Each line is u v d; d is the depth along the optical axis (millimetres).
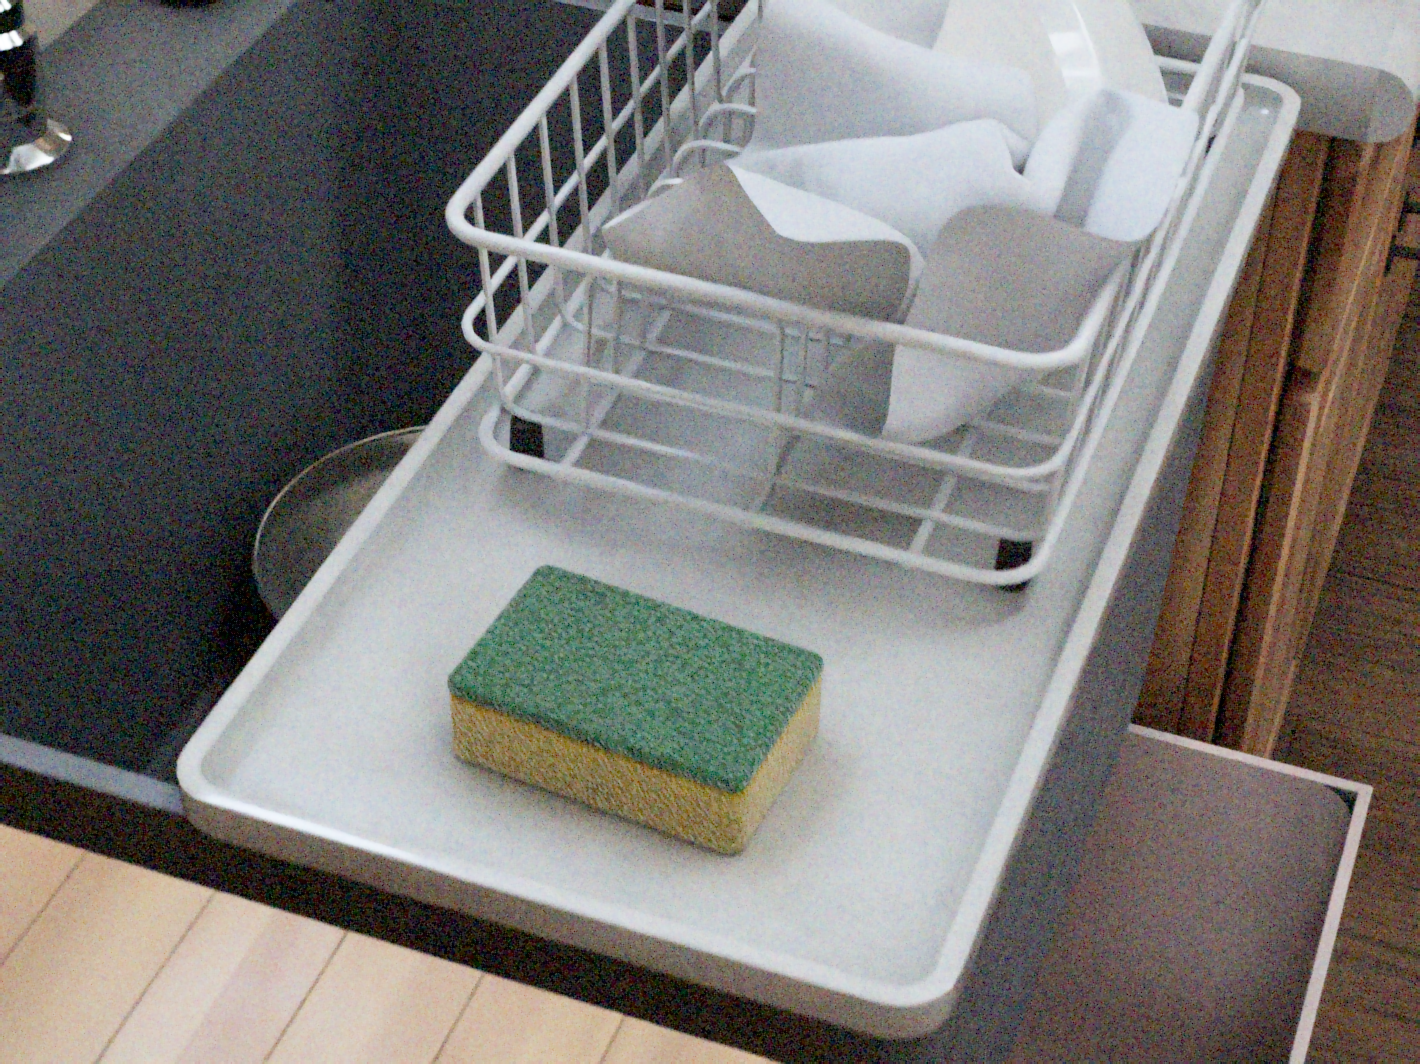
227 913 810
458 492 1005
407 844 845
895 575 973
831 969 809
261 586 1326
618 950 829
